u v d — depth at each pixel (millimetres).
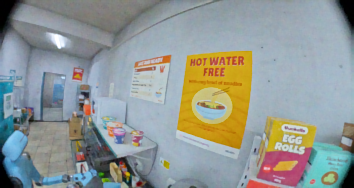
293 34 333
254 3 448
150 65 968
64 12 989
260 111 436
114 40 1888
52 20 935
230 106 530
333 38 193
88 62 3955
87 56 3555
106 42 1823
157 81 885
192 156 634
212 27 624
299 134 179
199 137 620
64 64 3126
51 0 668
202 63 653
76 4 908
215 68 598
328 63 227
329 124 216
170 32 862
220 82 575
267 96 421
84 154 1066
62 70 3097
